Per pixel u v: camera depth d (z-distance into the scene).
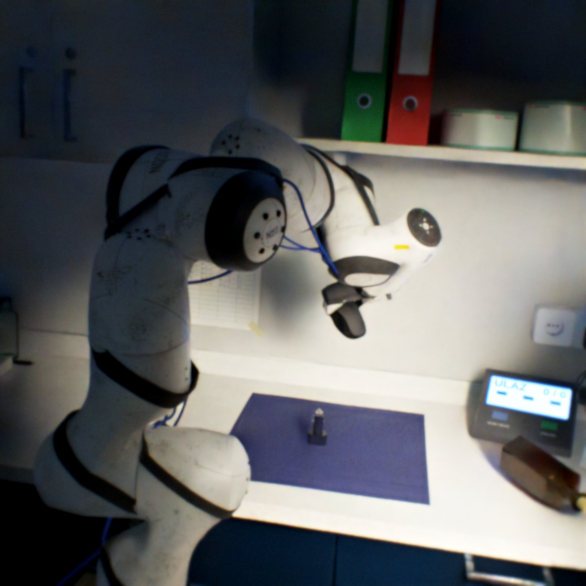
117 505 0.809
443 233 1.638
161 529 0.822
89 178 1.761
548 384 1.551
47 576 1.357
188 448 0.822
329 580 1.250
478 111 1.375
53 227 1.806
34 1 1.383
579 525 1.196
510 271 1.630
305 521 1.190
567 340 1.600
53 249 1.820
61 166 1.767
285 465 1.334
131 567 0.835
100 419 0.771
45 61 1.405
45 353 1.870
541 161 1.285
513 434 1.482
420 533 1.158
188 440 0.831
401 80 1.304
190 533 0.829
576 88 1.523
